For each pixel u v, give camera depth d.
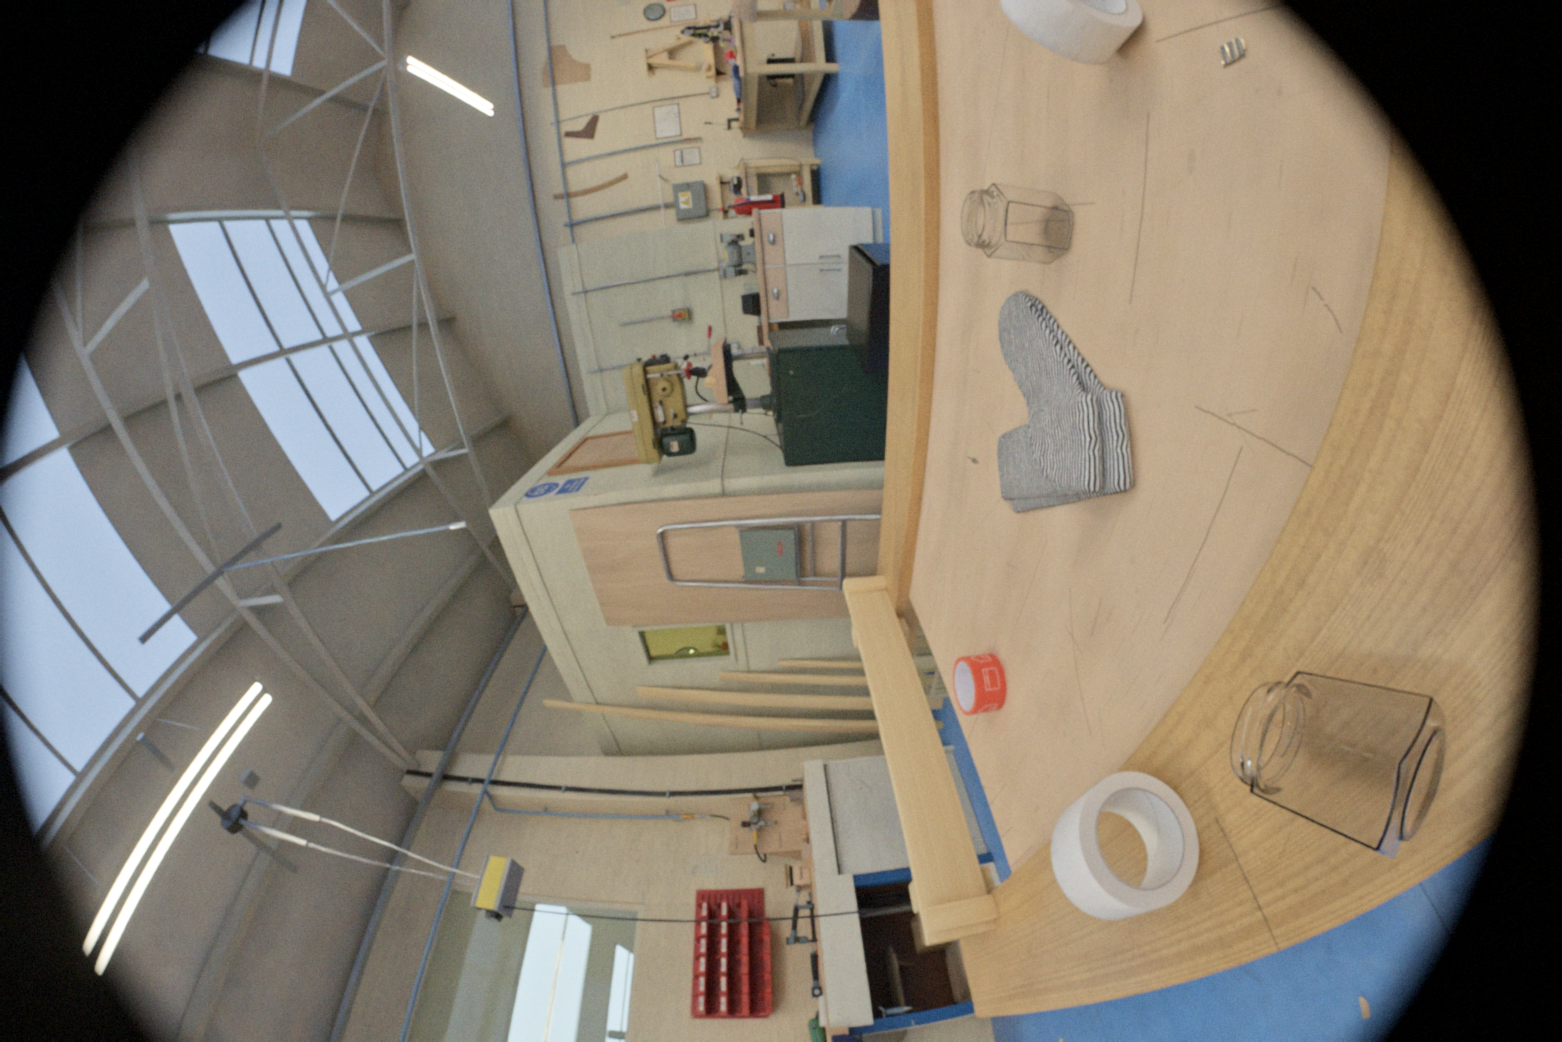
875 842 2.037
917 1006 1.767
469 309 5.077
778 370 1.929
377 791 2.730
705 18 3.185
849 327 1.754
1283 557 0.176
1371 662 0.117
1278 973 0.400
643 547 2.277
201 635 1.755
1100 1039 0.859
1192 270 0.218
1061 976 0.367
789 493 2.092
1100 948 0.315
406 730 3.222
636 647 2.713
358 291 3.576
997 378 0.560
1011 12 0.177
